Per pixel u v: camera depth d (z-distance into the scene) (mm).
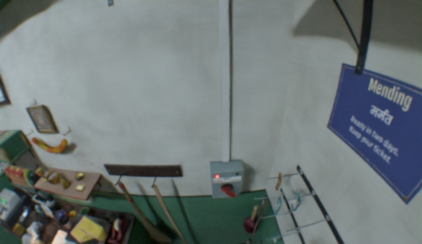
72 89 491
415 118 122
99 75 482
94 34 411
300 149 488
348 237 226
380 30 162
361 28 200
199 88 541
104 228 758
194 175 748
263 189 852
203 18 432
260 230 921
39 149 626
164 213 931
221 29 438
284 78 542
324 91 353
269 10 427
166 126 604
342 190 279
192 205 886
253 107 590
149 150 657
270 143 682
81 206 899
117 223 790
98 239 655
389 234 132
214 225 1053
